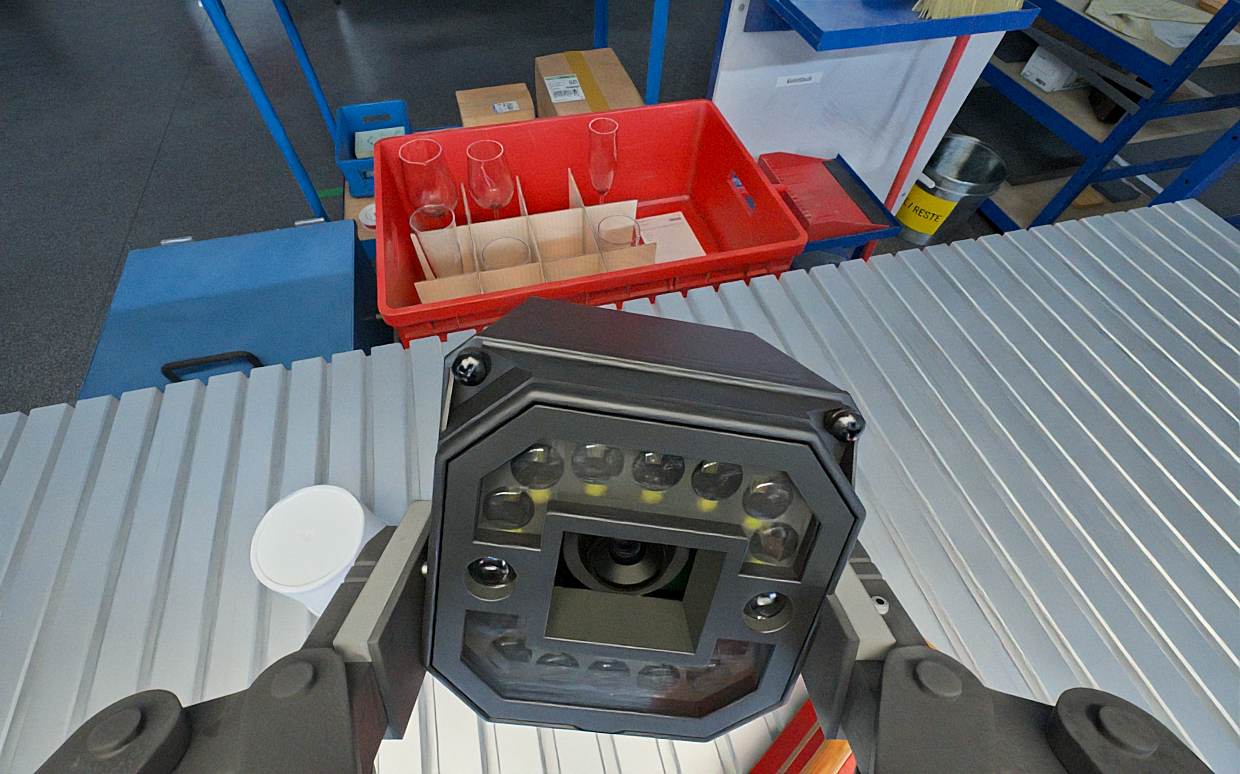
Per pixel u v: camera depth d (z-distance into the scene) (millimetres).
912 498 431
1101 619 371
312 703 66
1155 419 466
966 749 59
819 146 1204
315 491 327
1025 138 1882
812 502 75
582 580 94
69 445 432
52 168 1906
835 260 1339
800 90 1073
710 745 325
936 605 377
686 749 324
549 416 69
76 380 1395
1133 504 419
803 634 84
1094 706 64
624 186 1049
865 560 94
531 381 71
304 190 1240
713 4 2806
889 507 414
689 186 1087
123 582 373
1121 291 553
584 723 90
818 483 74
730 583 80
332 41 2493
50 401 1357
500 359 76
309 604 320
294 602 367
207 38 2488
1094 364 506
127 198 1818
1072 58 1423
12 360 1427
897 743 60
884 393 475
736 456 72
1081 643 361
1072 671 362
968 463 437
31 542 387
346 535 312
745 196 1079
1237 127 1025
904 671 68
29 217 1754
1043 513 414
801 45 995
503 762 318
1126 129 1342
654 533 77
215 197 1830
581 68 1404
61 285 1585
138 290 840
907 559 398
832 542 78
